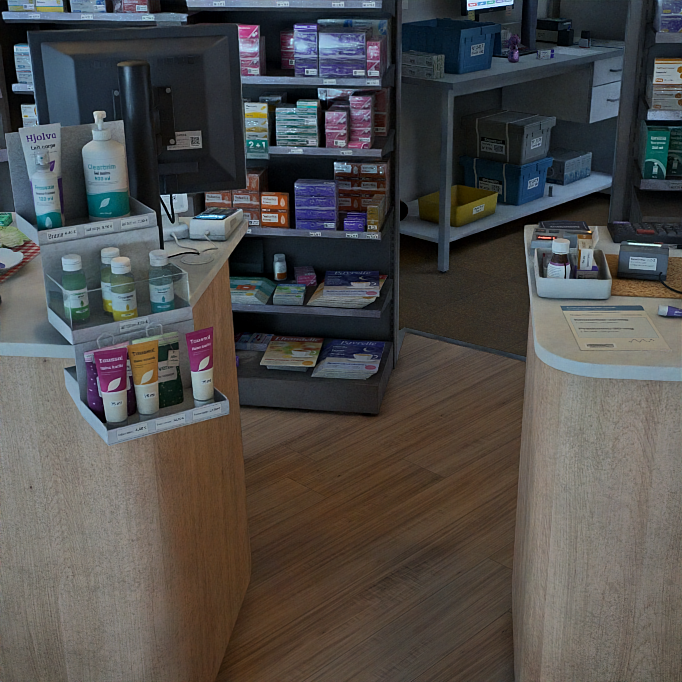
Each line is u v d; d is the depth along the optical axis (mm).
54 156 1914
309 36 3445
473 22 5280
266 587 2933
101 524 2123
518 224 6054
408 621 2791
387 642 2714
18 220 1941
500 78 5131
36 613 2227
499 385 4103
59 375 2008
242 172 2278
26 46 3617
